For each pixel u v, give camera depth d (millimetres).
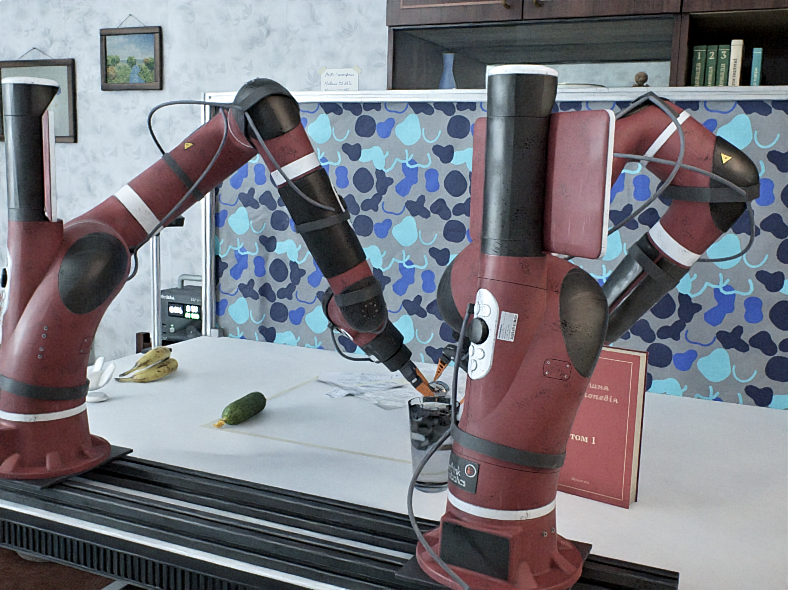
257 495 1276
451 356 1656
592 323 1000
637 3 2087
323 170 1484
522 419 980
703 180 1273
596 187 908
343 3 2904
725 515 1350
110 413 1796
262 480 1441
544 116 958
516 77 946
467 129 2216
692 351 2052
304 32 2980
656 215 2046
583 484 1402
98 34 3365
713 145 1274
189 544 1176
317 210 1468
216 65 3151
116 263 1349
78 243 1335
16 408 1311
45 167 1224
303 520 1247
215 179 1596
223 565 1140
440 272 2300
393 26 2375
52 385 1314
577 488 1409
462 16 2277
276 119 1436
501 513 995
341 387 2053
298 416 1814
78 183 3508
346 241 1492
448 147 2245
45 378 1306
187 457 1542
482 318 1003
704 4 2024
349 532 1216
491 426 993
